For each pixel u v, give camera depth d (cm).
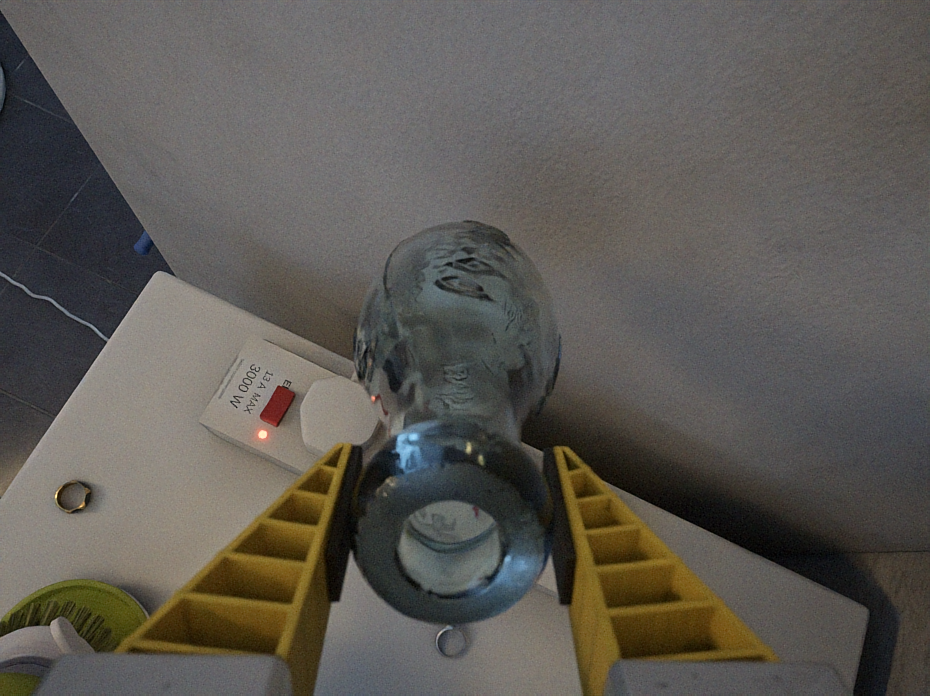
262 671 8.1
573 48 23.4
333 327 65.0
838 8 18.4
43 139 156.8
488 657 44.5
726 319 34.4
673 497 67.2
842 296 29.0
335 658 43.3
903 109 20.2
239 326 48.8
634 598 10.8
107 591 40.5
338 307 59.1
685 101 23.3
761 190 25.5
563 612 46.0
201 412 46.7
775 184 25.0
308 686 10.1
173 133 42.5
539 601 46.0
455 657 44.1
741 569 48.5
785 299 30.9
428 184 35.1
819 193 24.4
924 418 34.8
